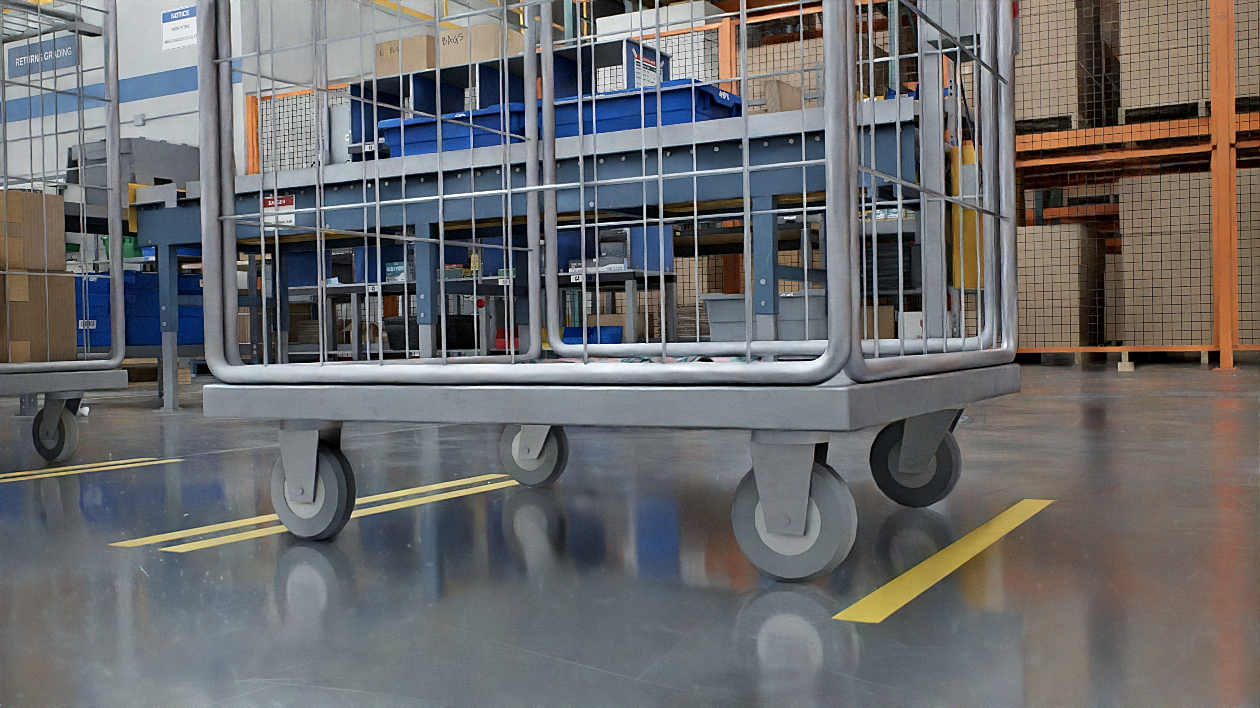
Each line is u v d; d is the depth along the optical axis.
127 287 4.796
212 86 1.444
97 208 4.672
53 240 2.512
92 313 4.680
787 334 5.159
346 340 9.314
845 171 1.055
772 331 3.344
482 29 6.058
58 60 11.646
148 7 11.004
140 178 4.903
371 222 4.091
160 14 10.928
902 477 1.656
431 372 1.279
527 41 2.044
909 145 3.176
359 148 6.377
